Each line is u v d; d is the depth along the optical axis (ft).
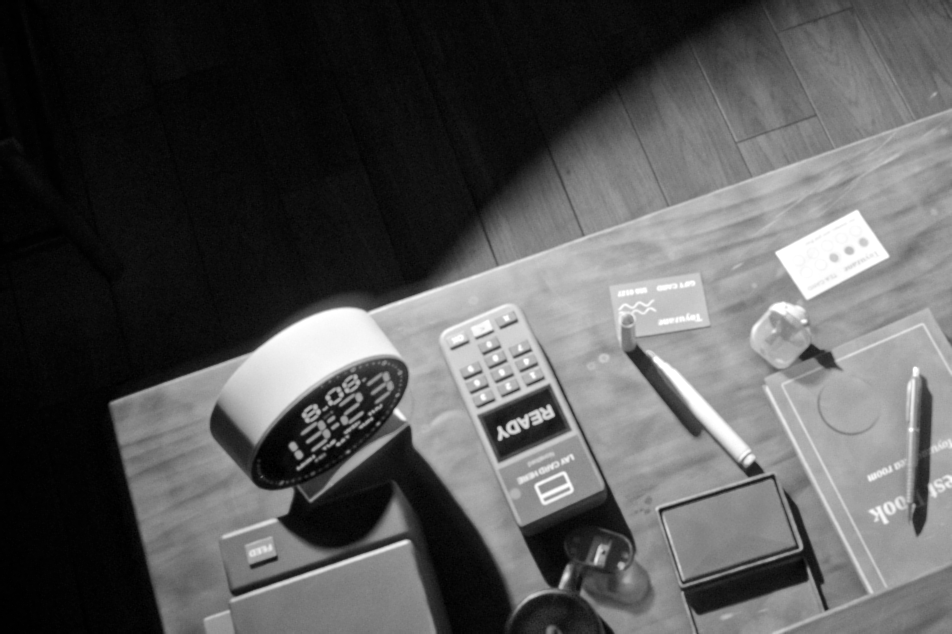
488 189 6.887
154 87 7.146
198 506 3.544
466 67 7.174
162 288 6.690
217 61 7.205
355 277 6.702
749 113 7.046
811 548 3.484
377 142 7.003
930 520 3.435
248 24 7.295
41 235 6.239
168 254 6.763
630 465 3.575
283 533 3.117
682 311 3.743
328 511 3.136
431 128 7.032
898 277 3.780
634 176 6.907
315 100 7.104
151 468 3.585
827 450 3.510
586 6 7.320
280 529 3.121
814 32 7.239
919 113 7.035
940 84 7.103
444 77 7.151
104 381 6.501
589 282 3.783
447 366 3.601
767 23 7.263
